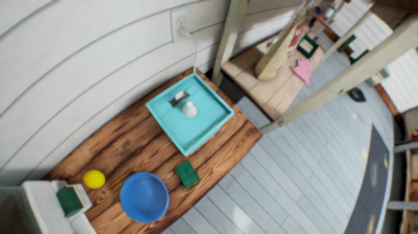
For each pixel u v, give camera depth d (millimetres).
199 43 516
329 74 1251
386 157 971
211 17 433
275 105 621
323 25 959
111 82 352
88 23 189
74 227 280
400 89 1131
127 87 420
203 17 409
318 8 1074
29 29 108
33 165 262
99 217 325
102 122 439
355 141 955
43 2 101
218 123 399
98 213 329
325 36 1703
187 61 561
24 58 126
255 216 635
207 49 591
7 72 109
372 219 668
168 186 409
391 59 152
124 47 301
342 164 838
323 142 883
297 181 741
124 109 491
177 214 379
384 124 1200
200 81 433
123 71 358
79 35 192
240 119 540
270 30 915
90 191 350
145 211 358
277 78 694
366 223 652
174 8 310
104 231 310
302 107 439
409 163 756
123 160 414
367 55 209
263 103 613
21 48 113
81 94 293
